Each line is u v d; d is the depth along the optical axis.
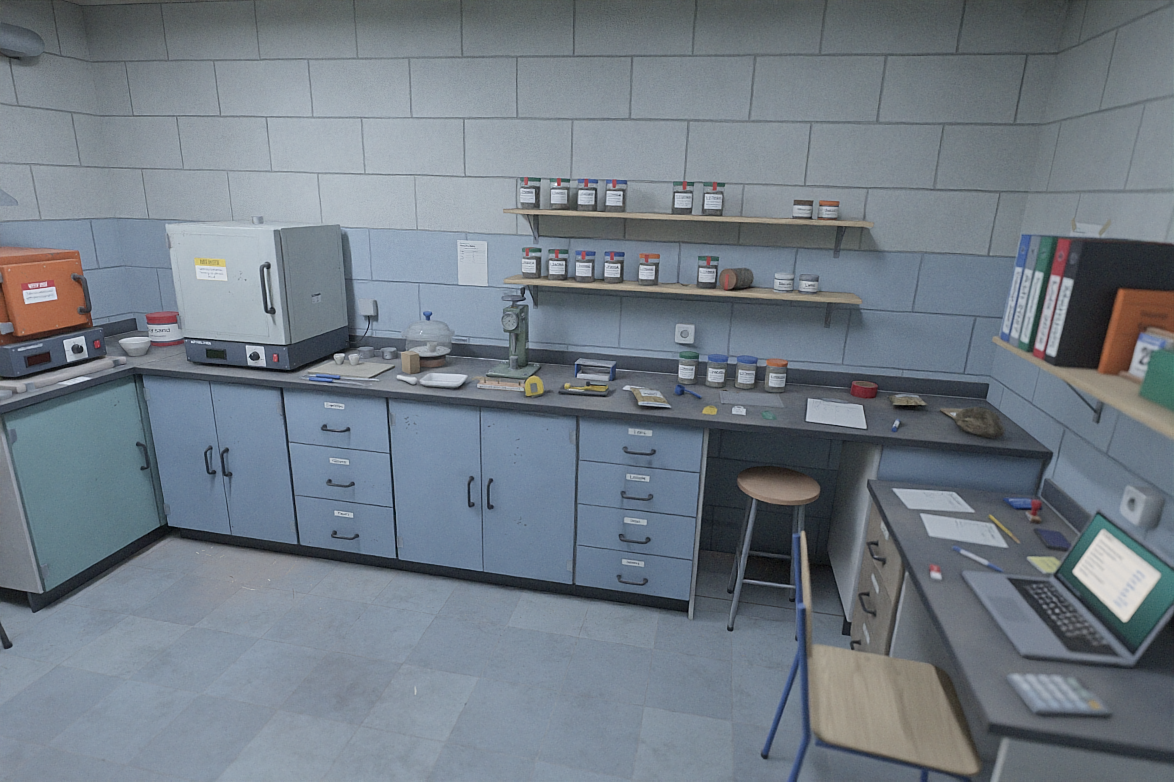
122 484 2.872
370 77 2.924
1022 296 1.874
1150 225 1.791
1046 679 1.332
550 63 2.757
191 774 1.916
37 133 2.959
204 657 2.392
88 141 3.200
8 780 1.874
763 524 3.136
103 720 2.096
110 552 2.841
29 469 2.466
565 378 2.881
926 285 2.702
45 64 2.967
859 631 2.345
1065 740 1.222
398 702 2.213
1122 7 2.007
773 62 2.590
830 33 2.524
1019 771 1.258
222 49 3.025
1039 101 2.448
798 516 2.496
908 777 1.982
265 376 2.771
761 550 3.175
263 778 1.911
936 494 2.212
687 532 2.568
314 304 2.934
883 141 2.589
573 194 2.888
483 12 2.755
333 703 2.200
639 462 2.527
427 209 3.040
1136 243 1.608
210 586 2.816
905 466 2.326
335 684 2.284
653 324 2.976
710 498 3.153
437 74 2.863
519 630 2.598
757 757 2.039
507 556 2.763
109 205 3.341
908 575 1.926
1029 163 2.510
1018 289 1.903
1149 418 1.281
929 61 2.484
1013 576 1.705
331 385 2.680
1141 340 1.548
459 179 2.971
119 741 2.020
